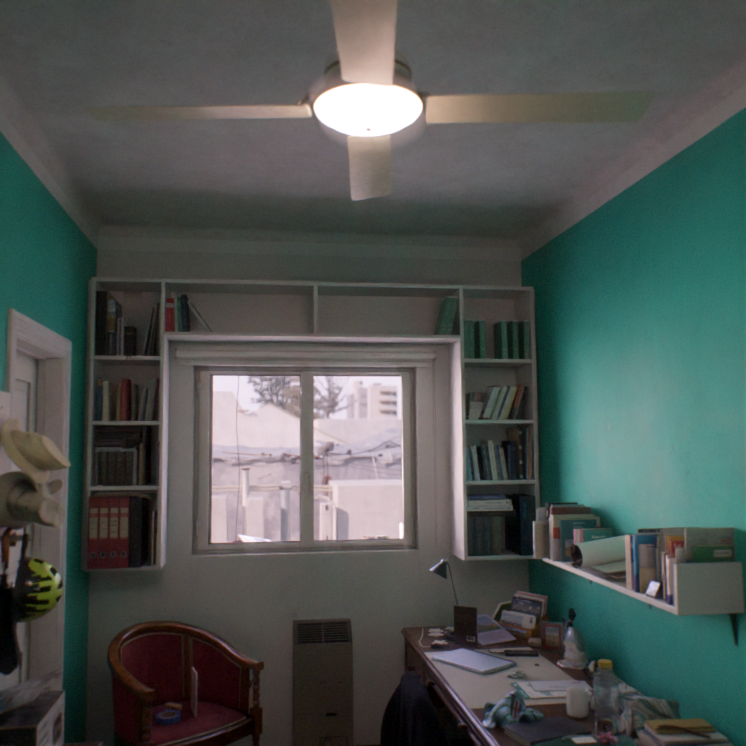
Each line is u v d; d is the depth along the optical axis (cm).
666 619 300.4
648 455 314.8
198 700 399.5
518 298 456.8
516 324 436.4
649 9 219.3
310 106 281.0
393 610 439.1
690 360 284.8
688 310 286.2
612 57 246.6
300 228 440.9
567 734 262.9
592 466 367.0
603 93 179.2
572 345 391.0
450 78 260.1
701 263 278.0
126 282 408.8
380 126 184.3
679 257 292.5
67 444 361.4
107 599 417.9
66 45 236.8
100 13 219.3
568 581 394.4
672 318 297.2
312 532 441.0
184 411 432.2
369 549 446.1
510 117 188.5
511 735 267.7
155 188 370.0
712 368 271.0
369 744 430.8
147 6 216.0
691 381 284.0
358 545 444.1
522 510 423.7
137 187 368.3
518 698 290.2
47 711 247.7
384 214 414.9
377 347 447.9
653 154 312.1
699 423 278.8
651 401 312.6
